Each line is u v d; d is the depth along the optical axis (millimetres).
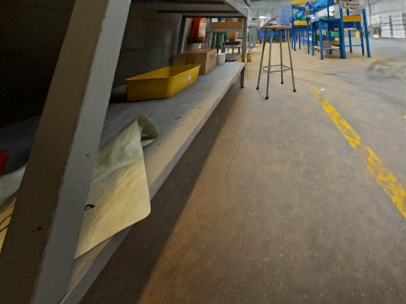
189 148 745
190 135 466
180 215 470
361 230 426
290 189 541
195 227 440
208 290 332
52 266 168
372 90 1424
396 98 1247
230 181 575
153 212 478
